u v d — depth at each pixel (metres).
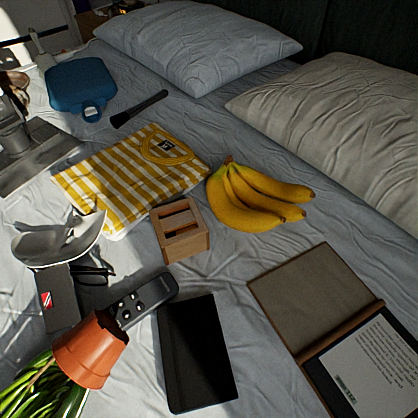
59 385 0.345
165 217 0.497
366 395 0.350
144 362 0.395
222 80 0.788
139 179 0.567
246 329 0.420
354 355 0.379
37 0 1.781
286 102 0.616
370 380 0.360
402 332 0.395
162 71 0.831
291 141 0.600
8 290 0.467
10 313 0.442
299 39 0.952
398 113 0.521
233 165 0.550
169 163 0.592
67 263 0.438
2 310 0.445
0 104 0.588
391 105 0.537
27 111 0.826
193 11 0.915
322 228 0.526
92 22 1.395
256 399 0.363
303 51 0.968
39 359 0.344
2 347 0.411
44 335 0.420
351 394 0.351
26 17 1.788
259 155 0.659
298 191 0.465
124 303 0.428
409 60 0.739
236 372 0.384
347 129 0.534
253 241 0.514
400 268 0.469
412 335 0.403
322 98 0.595
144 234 0.530
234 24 0.863
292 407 0.355
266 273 0.469
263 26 0.894
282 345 0.404
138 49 0.888
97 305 0.449
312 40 0.920
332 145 0.538
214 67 0.767
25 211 0.575
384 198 0.486
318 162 0.569
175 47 0.803
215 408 0.358
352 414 0.339
